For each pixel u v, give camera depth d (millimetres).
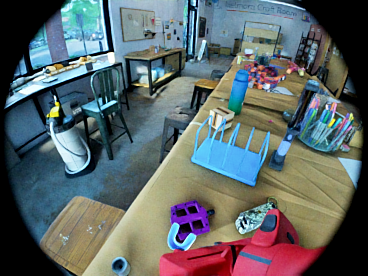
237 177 558
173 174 579
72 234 602
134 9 3031
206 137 775
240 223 425
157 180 554
